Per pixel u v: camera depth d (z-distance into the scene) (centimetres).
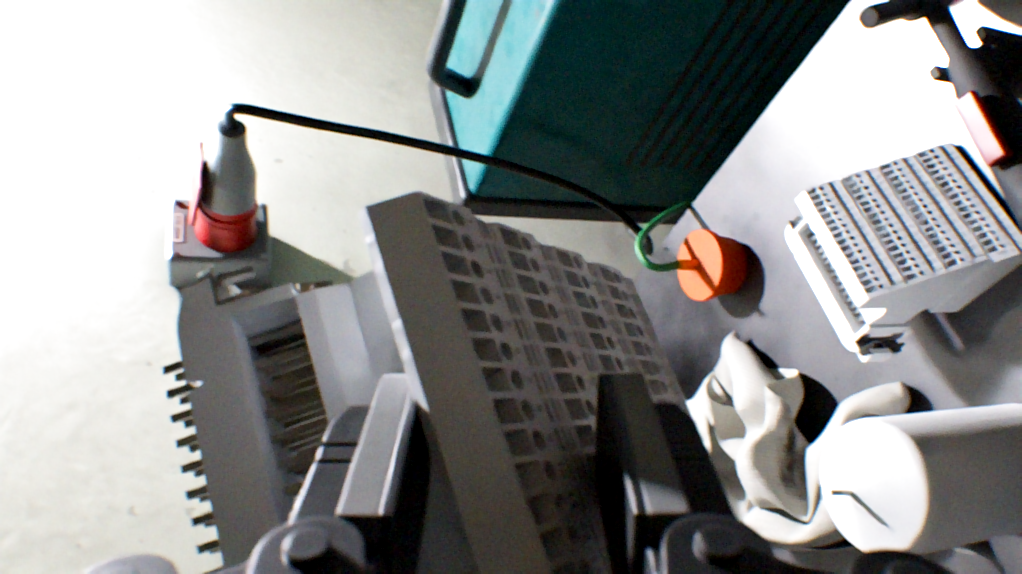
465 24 92.9
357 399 13.4
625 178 94.6
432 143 76.7
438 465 10.6
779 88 86.4
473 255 12.5
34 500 66.1
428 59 86.2
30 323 75.2
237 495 12.7
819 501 49.8
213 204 76.0
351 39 118.2
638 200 99.2
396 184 103.3
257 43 110.5
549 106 80.8
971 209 42.6
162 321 80.2
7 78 91.7
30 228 81.2
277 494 13.0
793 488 53.2
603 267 18.5
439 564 12.5
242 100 102.8
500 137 83.5
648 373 17.9
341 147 103.9
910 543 34.2
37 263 79.2
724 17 75.3
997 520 35.7
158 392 75.7
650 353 18.4
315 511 9.2
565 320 14.6
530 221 107.8
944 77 40.5
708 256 63.1
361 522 8.6
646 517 8.6
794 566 8.3
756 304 62.3
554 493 11.0
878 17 37.3
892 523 34.7
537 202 94.4
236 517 12.5
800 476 54.0
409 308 11.3
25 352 73.4
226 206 76.0
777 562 8.3
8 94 90.4
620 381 11.4
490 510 10.2
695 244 64.8
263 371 15.0
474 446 10.5
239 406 13.2
